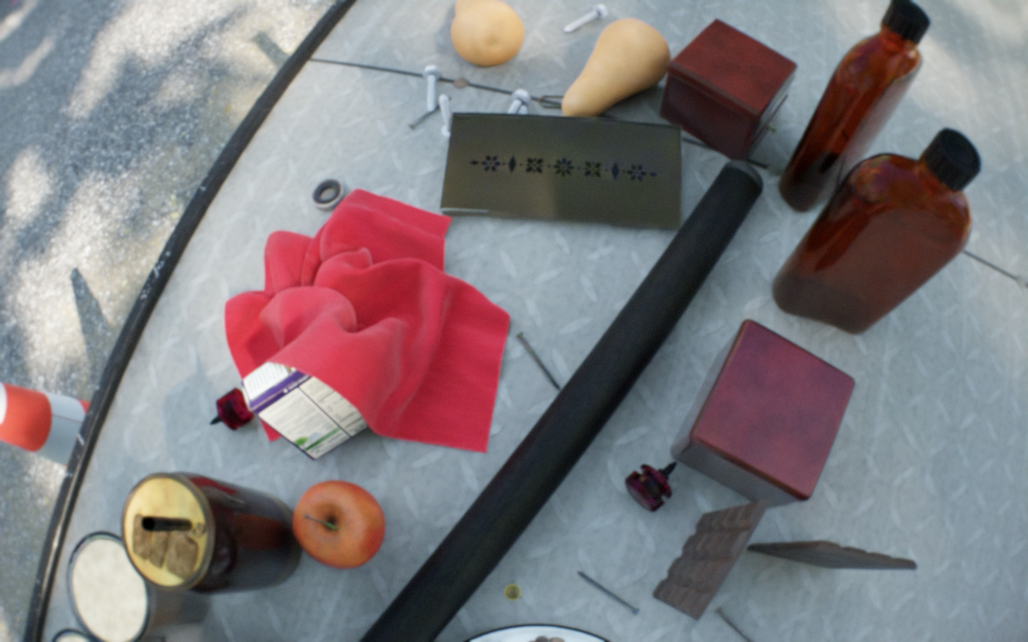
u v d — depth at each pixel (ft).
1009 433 1.228
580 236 1.509
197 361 1.452
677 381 1.362
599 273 1.469
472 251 1.511
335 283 1.359
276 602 1.223
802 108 1.637
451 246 1.520
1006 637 1.018
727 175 1.422
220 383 1.426
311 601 1.223
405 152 1.640
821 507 1.228
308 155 1.665
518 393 1.375
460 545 1.145
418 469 1.325
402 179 1.606
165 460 1.358
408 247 1.478
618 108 1.655
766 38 1.757
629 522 1.256
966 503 1.180
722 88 1.379
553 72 1.720
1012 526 1.134
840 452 1.269
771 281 1.436
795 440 1.064
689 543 1.176
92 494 1.329
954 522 1.168
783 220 1.497
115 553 0.991
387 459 1.337
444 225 1.529
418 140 1.652
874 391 1.314
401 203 1.572
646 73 1.534
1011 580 1.078
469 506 1.290
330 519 1.147
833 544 0.845
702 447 1.088
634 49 1.494
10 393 2.771
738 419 1.088
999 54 1.769
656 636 1.158
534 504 1.184
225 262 1.554
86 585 0.961
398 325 1.355
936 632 1.069
